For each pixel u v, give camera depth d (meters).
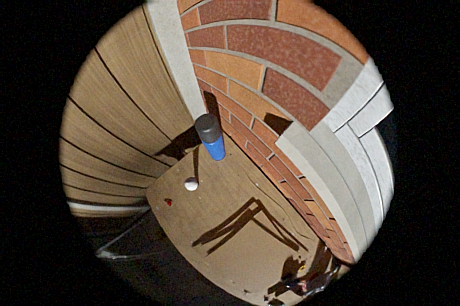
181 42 0.207
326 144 0.141
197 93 0.466
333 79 0.060
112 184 0.384
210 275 0.244
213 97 0.402
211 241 0.329
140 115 0.341
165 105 0.412
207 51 0.198
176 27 0.141
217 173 0.470
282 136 0.169
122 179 0.462
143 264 0.585
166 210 0.397
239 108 0.299
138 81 0.235
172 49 0.211
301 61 0.079
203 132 0.258
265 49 0.103
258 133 0.303
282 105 0.166
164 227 0.358
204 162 0.494
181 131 0.630
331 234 0.181
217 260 0.279
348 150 0.118
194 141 0.817
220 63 0.207
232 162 0.489
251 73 0.167
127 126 0.316
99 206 0.284
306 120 0.139
